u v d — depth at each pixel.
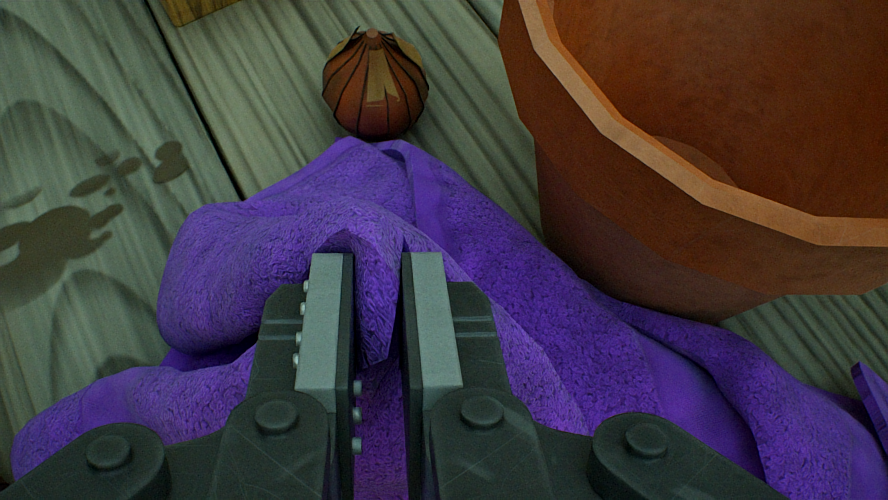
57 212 0.254
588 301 0.204
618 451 0.082
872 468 0.184
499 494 0.076
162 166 0.263
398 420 0.131
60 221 0.252
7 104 0.275
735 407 0.185
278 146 0.269
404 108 0.253
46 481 0.075
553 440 0.091
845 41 0.204
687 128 0.262
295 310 0.114
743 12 0.221
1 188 0.258
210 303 0.160
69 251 0.247
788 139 0.234
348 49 0.249
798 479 0.172
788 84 0.227
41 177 0.261
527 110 0.160
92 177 0.261
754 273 0.144
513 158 0.270
